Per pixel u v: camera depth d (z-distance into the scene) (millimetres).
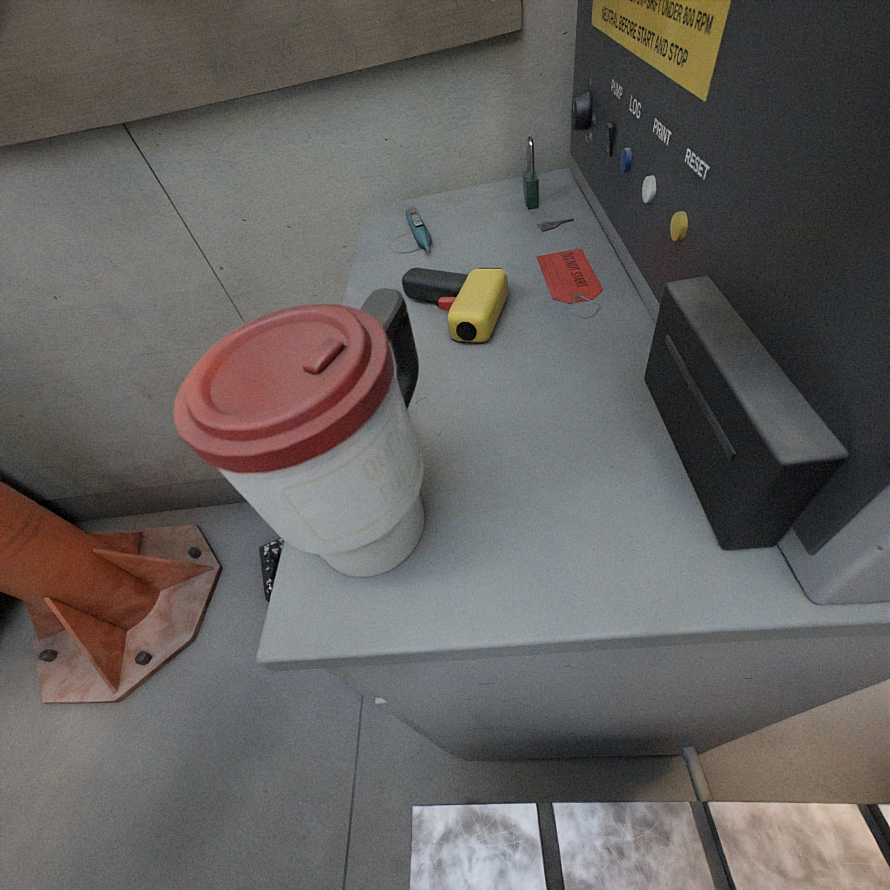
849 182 206
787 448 230
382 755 1049
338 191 834
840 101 207
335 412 205
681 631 275
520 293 541
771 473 235
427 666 359
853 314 210
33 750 1203
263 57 674
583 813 546
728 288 310
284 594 338
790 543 281
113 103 716
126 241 899
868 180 196
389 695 440
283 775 1059
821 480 237
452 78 711
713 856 522
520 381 442
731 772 926
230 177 813
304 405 201
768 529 277
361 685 418
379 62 679
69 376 1165
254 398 219
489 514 352
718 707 513
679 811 533
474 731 627
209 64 680
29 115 729
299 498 229
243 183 821
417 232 656
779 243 254
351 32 654
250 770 1077
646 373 403
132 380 1178
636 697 466
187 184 821
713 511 304
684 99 342
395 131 763
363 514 255
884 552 216
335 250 920
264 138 768
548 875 534
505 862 531
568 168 760
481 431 409
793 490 244
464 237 663
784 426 238
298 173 809
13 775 1173
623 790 935
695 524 317
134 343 1088
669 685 426
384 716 1101
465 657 306
